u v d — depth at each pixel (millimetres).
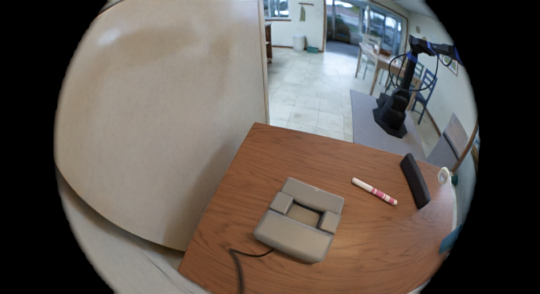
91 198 80
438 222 151
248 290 171
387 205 249
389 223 220
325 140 387
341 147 369
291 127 1599
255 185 316
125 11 58
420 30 1165
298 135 403
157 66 172
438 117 1406
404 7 1126
